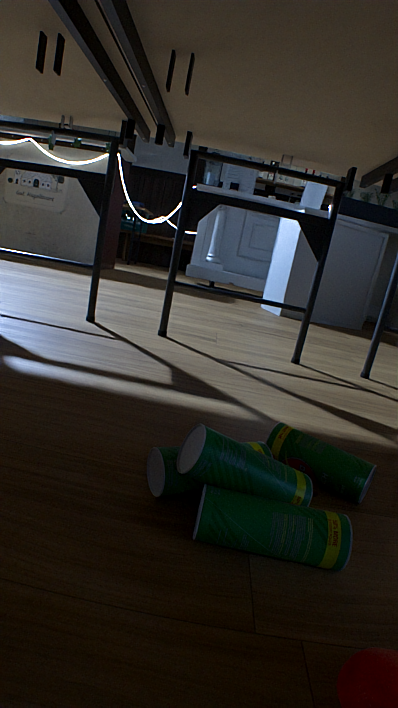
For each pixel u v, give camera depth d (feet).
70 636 0.957
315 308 9.102
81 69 2.766
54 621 0.988
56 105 3.735
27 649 0.896
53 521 1.361
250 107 2.948
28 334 3.564
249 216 11.205
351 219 10.534
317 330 7.834
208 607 1.139
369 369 4.530
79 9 1.927
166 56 2.357
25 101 3.741
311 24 1.739
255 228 11.295
